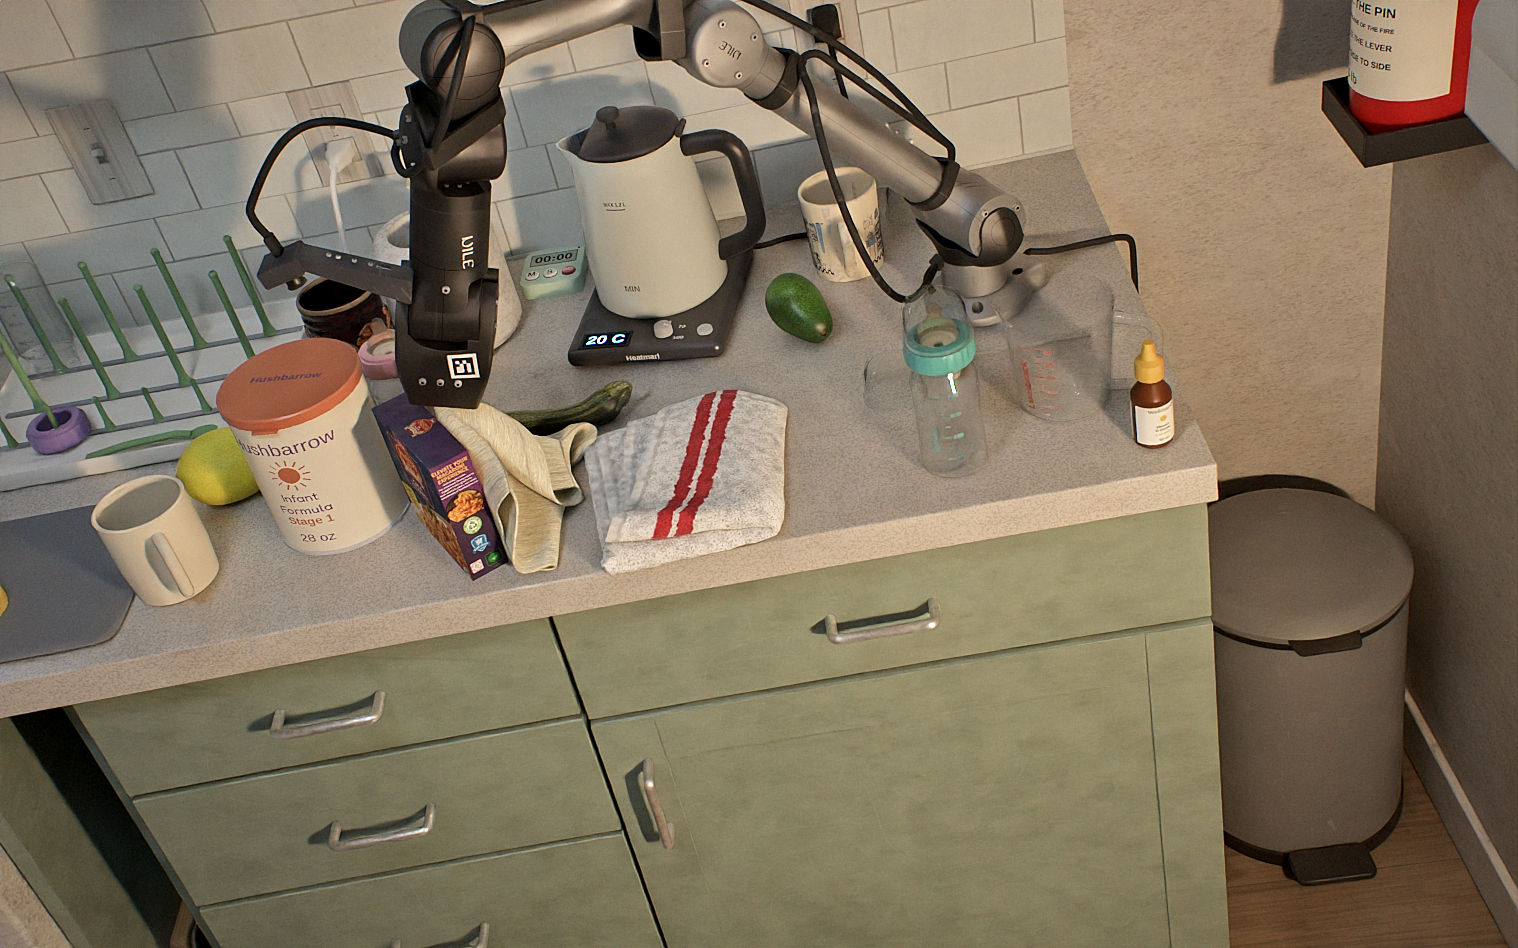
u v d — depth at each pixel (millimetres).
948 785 1675
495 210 1901
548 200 1896
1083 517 1440
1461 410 1849
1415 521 2076
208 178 1864
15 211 1881
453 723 1592
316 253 1359
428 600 1473
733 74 1383
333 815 1660
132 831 1910
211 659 1495
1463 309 1789
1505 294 1674
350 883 1723
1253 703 2009
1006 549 1490
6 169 1851
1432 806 2201
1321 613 1920
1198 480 1421
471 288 1388
